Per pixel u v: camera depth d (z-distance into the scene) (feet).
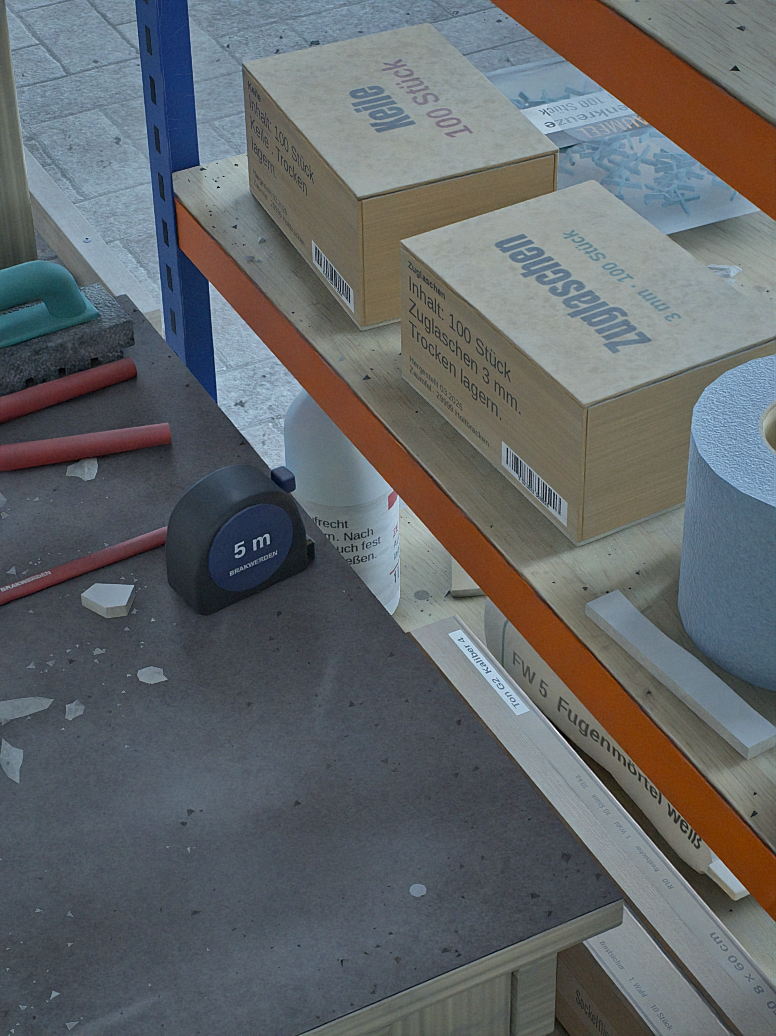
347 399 4.814
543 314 4.393
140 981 3.760
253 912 3.873
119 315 5.136
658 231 4.622
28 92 11.732
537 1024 4.084
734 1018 4.627
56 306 5.078
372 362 4.859
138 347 5.200
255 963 3.786
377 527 5.864
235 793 4.092
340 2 12.475
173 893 3.909
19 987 3.754
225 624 4.450
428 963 3.779
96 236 10.248
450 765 4.138
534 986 4.017
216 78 11.816
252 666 4.355
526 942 3.822
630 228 4.632
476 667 5.458
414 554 6.307
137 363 5.150
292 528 4.471
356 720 4.234
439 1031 3.985
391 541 5.943
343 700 4.277
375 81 5.139
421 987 3.752
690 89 3.268
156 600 4.510
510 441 4.466
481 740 4.187
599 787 5.140
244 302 5.199
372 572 5.941
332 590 4.525
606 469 4.286
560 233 4.622
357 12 12.378
